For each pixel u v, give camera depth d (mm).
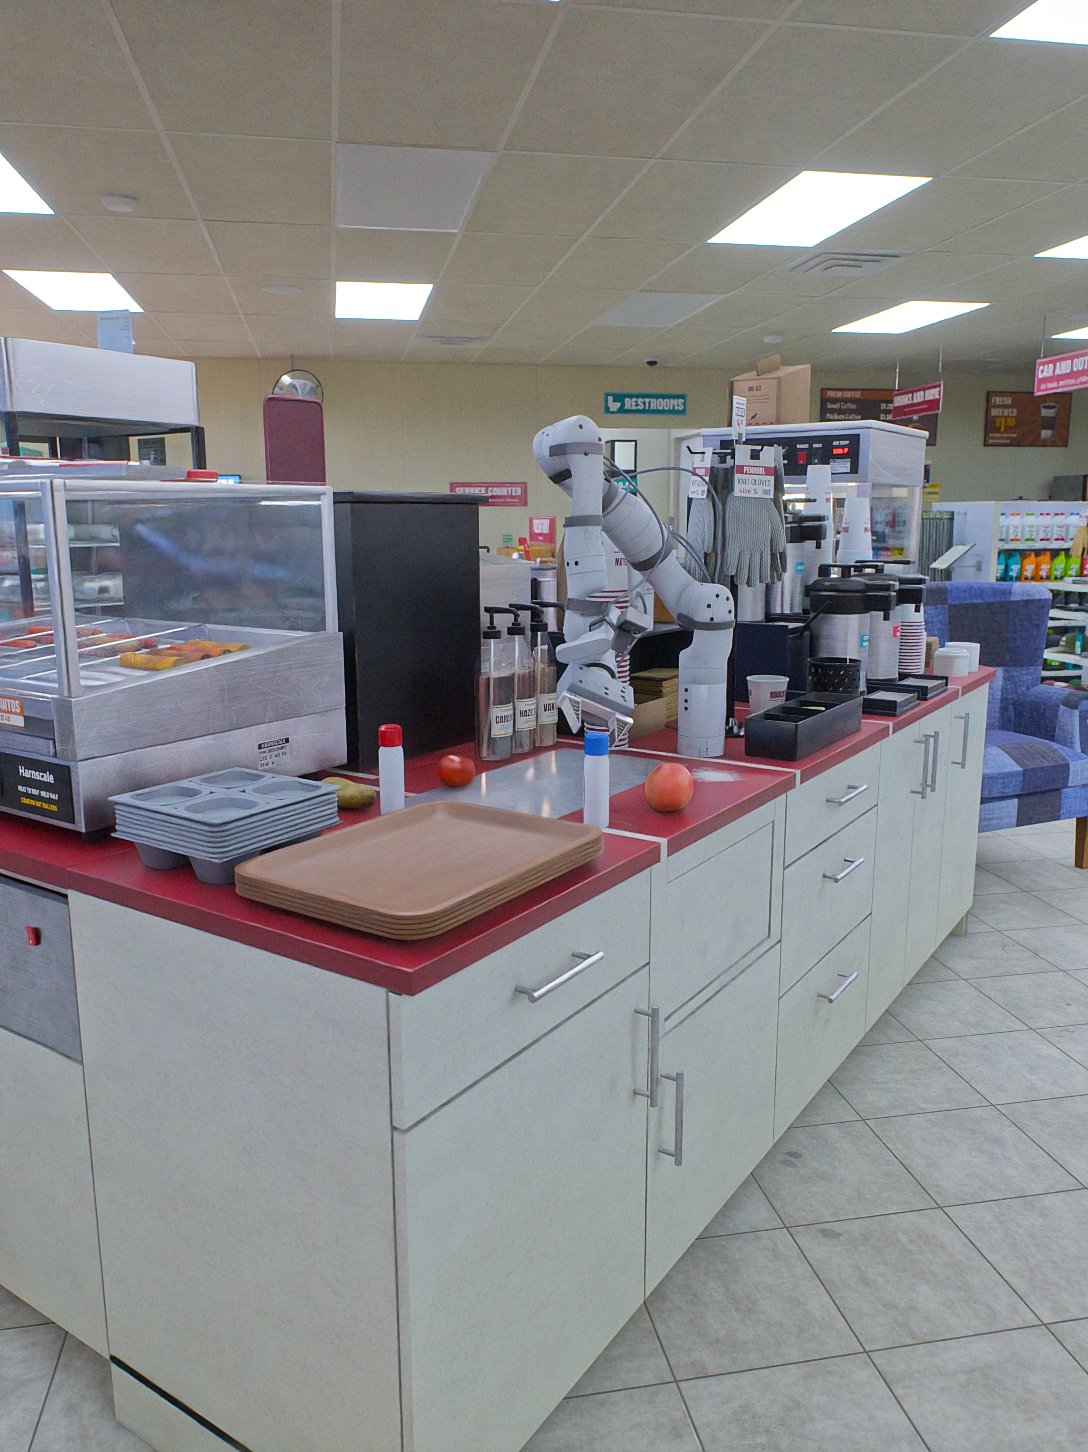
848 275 6295
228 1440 1459
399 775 1687
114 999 1444
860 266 5961
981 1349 1754
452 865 1381
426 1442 1265
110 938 1427
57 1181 1606
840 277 6365
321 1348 1311
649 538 1968
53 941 1506
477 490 9990
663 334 8338
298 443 2582
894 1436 1590
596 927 1471
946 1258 1969
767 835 1961
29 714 1542
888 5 2968
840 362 9914
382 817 1535
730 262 5975
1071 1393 1666
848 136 3994
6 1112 1661
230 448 9537
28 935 1530
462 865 1381
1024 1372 1707
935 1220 2076
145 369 2701
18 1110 1638
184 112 3728
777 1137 2161
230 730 1710
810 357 9591
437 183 4525
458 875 1343
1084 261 5990
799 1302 1861
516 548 7034
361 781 1929
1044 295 6916
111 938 1425
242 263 5947
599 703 1703
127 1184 1500
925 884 2932
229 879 1385
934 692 2791
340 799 1716
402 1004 1146
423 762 2076
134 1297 1537
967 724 2988
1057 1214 2092
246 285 6511
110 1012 1455
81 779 1501
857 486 3168
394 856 1419
